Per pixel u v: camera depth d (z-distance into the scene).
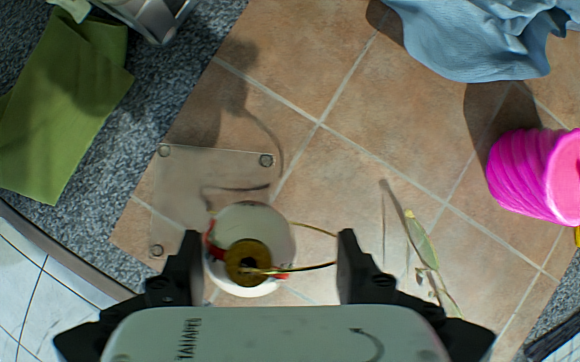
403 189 0.368
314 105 0.356
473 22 0.361
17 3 0.322
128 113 0.343
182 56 0.344
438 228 0.374
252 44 0.348
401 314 0.138
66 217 0.344
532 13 0.311
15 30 0.325
